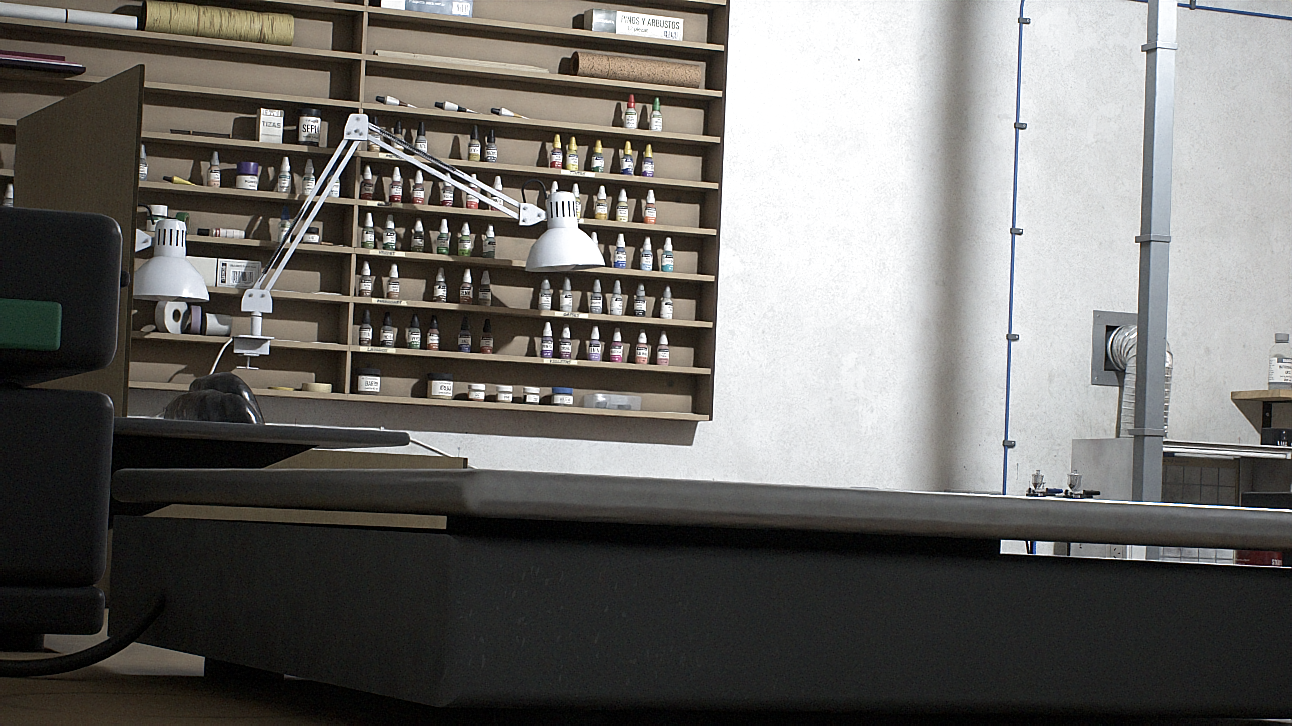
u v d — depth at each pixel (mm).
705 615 620
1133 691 666
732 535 717
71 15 5648
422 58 5924
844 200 6338
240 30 5770
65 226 939
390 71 5957
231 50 5813
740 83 6256
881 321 6360
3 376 1016
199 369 5785
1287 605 685
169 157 5779
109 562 1345
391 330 5898
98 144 1412
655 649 615
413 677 614
